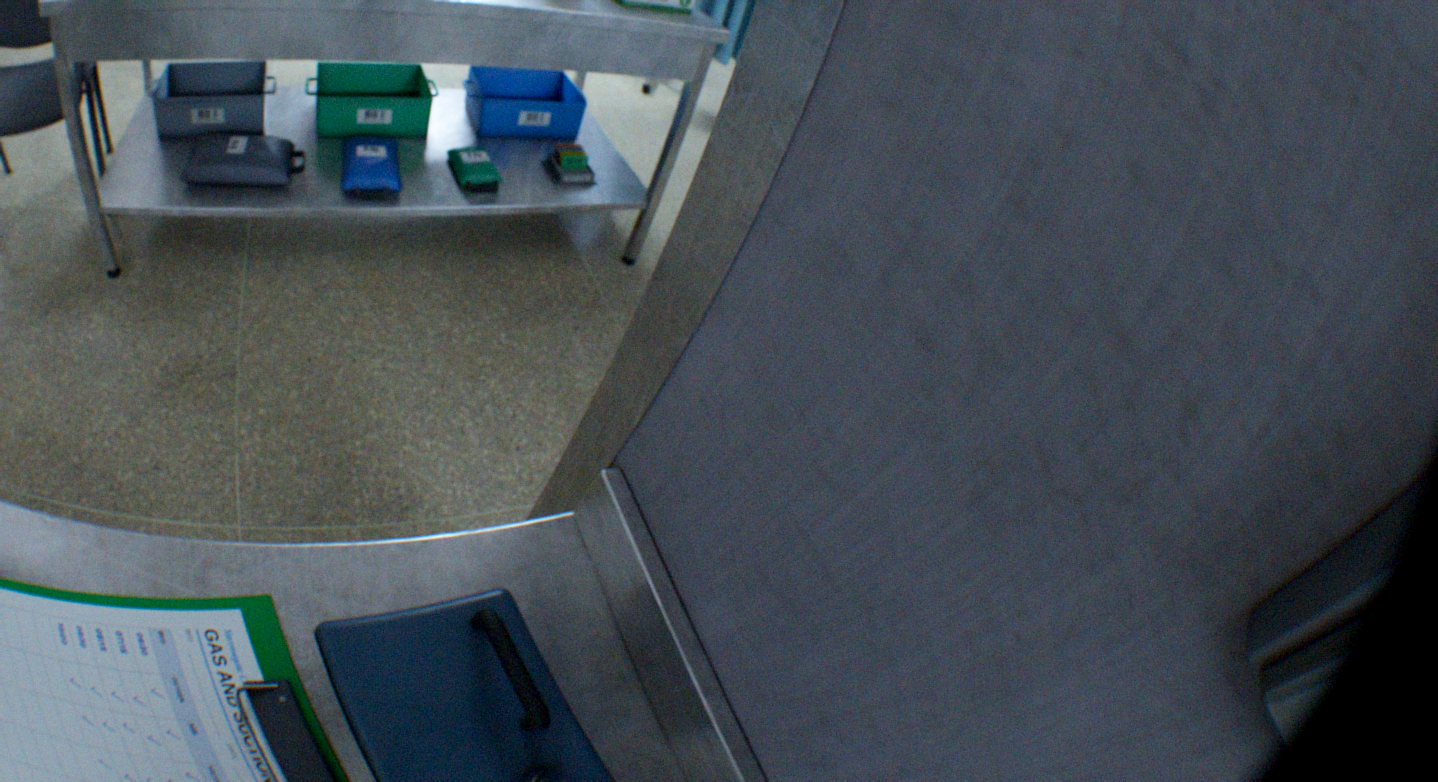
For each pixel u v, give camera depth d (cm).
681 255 28.2
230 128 170.2
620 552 28.9
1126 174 7.6
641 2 151.4
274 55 124.8
